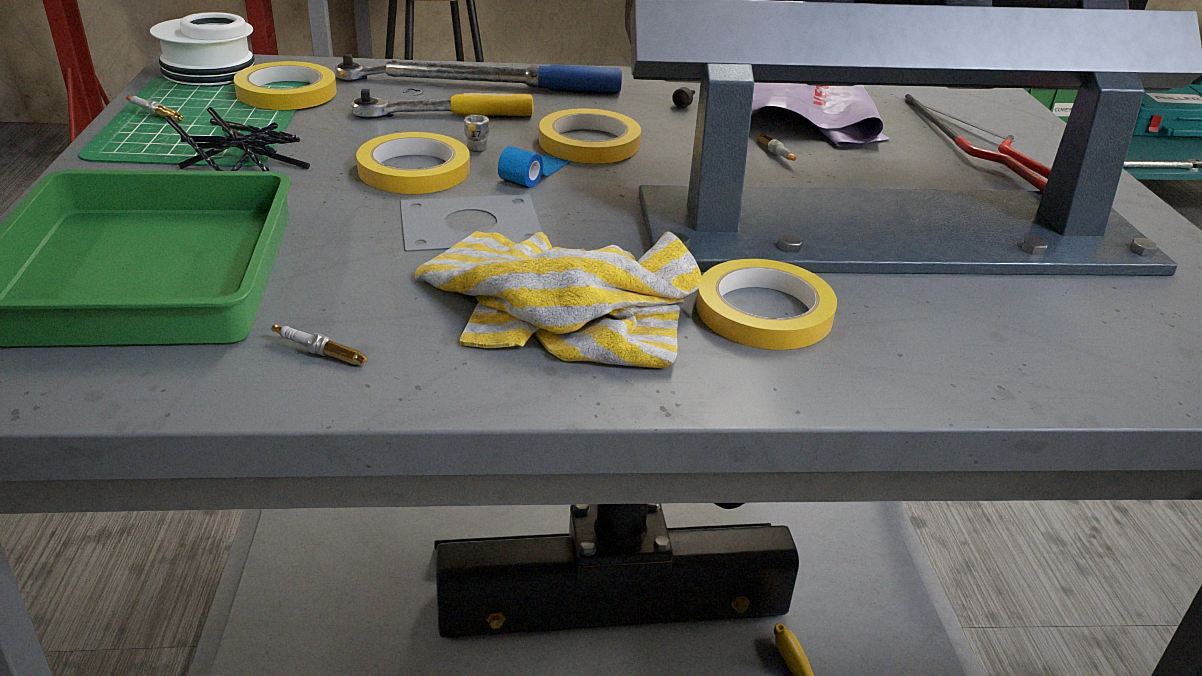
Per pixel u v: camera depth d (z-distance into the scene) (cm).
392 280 79.8
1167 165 279.1
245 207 87.2
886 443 67.6
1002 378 72.8
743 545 131.4
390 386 67.9
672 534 132.4
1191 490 75.6
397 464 65.4
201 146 96.6
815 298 77.6
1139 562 176.8
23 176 280.6
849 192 96.0
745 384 70.4
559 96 117.4
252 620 132.1
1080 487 74.6
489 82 120.1
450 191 94.2
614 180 98.3
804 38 84.0
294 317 74.5
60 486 67.4
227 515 174.2
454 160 95.8
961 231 90.1
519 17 304.3
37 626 152.8
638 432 65.5
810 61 83.6
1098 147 87.1
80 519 171.7
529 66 117.7
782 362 73.0
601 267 71.5
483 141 102.1
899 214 92.4
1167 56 86.7
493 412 66.1
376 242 85.0
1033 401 70.5
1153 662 158.5
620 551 125.0
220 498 69.0
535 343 73.3
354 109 107.5
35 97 307.7
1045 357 75.4
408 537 146.0
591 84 117.5
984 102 123.3
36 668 80.0
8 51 299.6
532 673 127.3
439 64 117.4
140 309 68.6
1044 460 69.5
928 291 83.0
